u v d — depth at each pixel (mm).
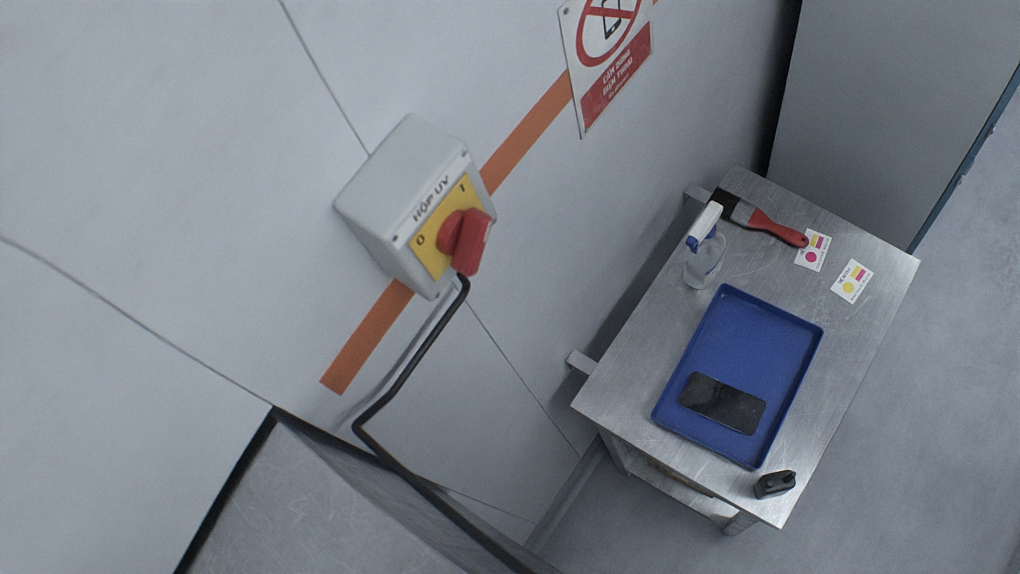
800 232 1460
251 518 562
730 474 1266
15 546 349
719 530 2022
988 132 1361
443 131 584
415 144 578
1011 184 2529
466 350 954
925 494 2056
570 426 1695
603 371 1348
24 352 307
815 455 1280
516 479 1495
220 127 404
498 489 1409
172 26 324
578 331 1377
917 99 1411
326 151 522
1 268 277
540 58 753
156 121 347
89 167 309
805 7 1376
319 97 485
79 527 391
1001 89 1248
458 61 625
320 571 546
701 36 1167
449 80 627
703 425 1301
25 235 283
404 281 651
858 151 1668
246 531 556
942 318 2303
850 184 1795
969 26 1173
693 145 1450
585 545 2001
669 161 1360
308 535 560
